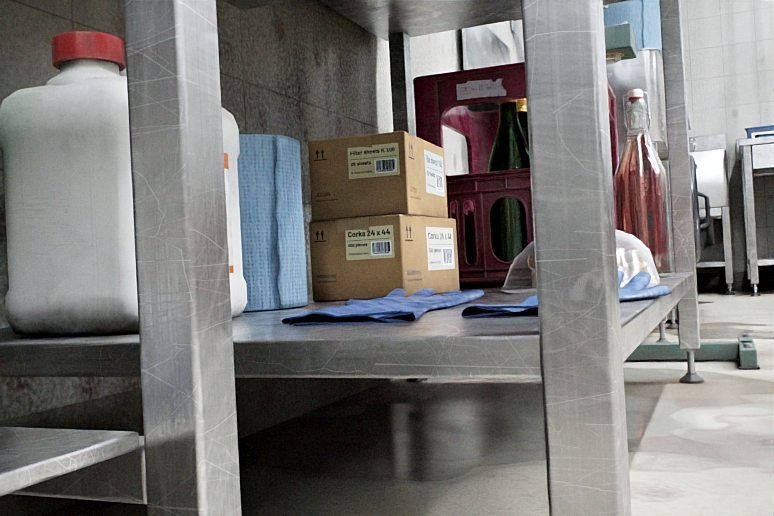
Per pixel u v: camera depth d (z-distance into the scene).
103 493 0.359
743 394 1.506
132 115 0.349
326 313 0.632
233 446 0.359
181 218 0.339
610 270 0.443
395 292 0.911
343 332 0.547
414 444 1.229
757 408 1.367
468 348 0.472
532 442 1.201
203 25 0.355
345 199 1.099
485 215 1.339
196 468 0.338
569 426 0.447
